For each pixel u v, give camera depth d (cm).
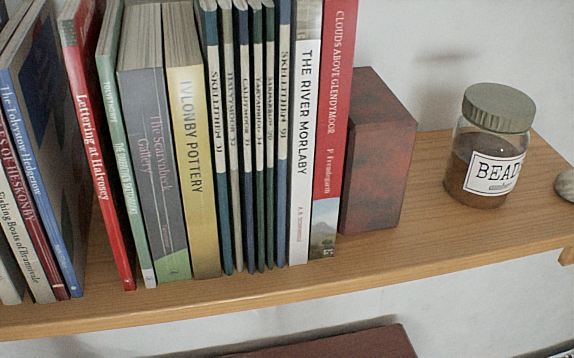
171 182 36.3
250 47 32.0
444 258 44.8
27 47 32.6
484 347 101.4
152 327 73.5
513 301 92.7
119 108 31.6
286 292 42.0
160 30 35.9
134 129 33.1
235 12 30.4
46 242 36.3
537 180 54.1
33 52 34.0
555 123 66.6
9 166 31.9
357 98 43.5
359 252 45.4
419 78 57.4
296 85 33.5
